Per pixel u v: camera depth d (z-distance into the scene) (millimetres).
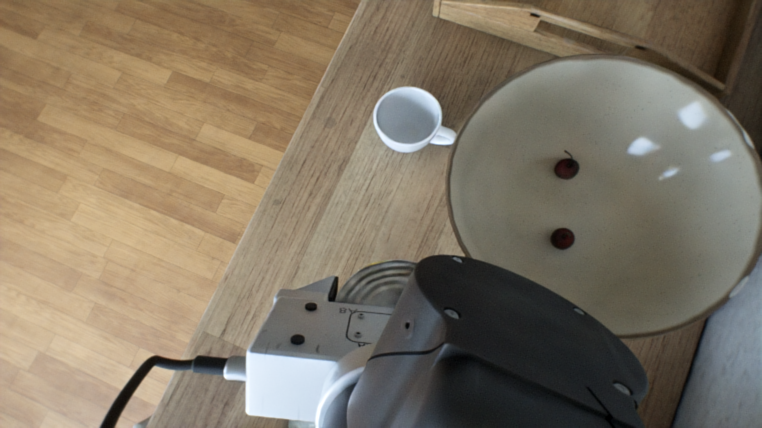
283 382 181
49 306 1285
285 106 1361
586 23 416
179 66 1405
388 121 456
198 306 1262
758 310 370
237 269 451
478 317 94
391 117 456
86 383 1239
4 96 1418
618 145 425
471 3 448
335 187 462
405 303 103
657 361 414
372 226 452
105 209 1330
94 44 1436
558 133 435
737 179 358
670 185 404
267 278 448
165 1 1451
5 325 1281
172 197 1326
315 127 475
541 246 432
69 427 1220
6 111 1408
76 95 1406
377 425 100
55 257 1311
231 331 440
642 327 335
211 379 433
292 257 450
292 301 219
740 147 353
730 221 358
